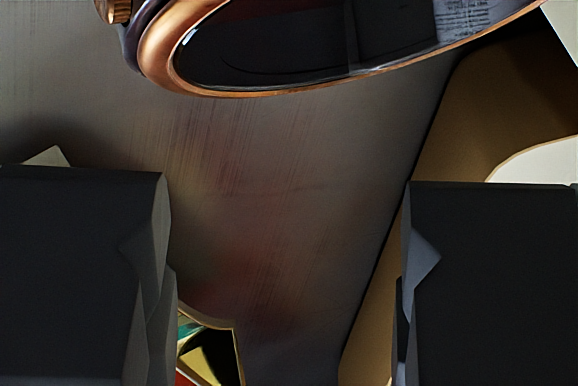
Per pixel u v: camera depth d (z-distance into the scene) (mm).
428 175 257
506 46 237
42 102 205
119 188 68
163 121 223
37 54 195
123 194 68
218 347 283
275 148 246
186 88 115
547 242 65
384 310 294
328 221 281
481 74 232
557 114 221
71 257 64
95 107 212
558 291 63
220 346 283
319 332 333
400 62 128
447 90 244
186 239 263
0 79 196
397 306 77
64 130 214
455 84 239
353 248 298
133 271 64
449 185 70
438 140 249
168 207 74
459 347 60
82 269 64
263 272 290
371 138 257
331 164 260
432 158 254
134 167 232
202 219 258
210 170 243
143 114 219
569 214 67
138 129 222
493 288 63
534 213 67
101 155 225
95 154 224
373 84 240
